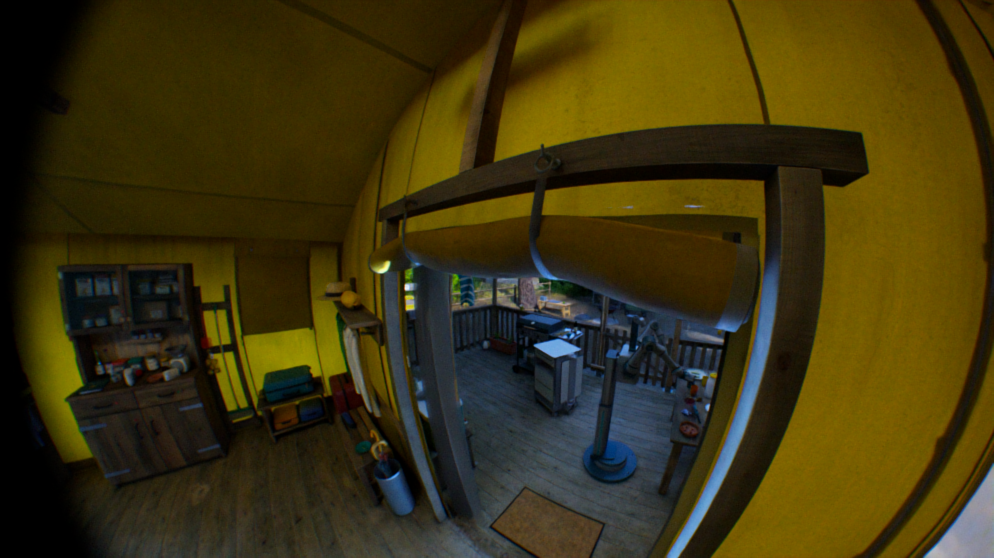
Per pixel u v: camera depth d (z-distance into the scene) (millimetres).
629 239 266
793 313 225
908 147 151
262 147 587
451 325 978
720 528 240
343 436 1030
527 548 881
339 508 710
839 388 238
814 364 268
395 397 887
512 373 3475
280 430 934
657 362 3136
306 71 478
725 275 201
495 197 544
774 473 280
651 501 1285
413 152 926
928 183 136
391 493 872
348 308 964
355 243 1550
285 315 1352
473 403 2520
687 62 351
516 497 1301
